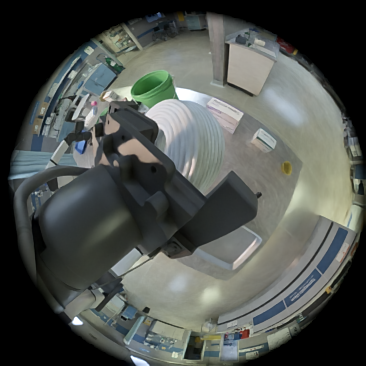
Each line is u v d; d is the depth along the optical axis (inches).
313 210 37.26
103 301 3.61
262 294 46.81
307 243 38.05
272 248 47.59
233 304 57.73
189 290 62.63
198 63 40.81
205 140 4.26
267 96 36.44
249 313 36.89
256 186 16.26
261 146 13.97
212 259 18.20
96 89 45.83
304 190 39.24
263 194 16.10
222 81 38.00
